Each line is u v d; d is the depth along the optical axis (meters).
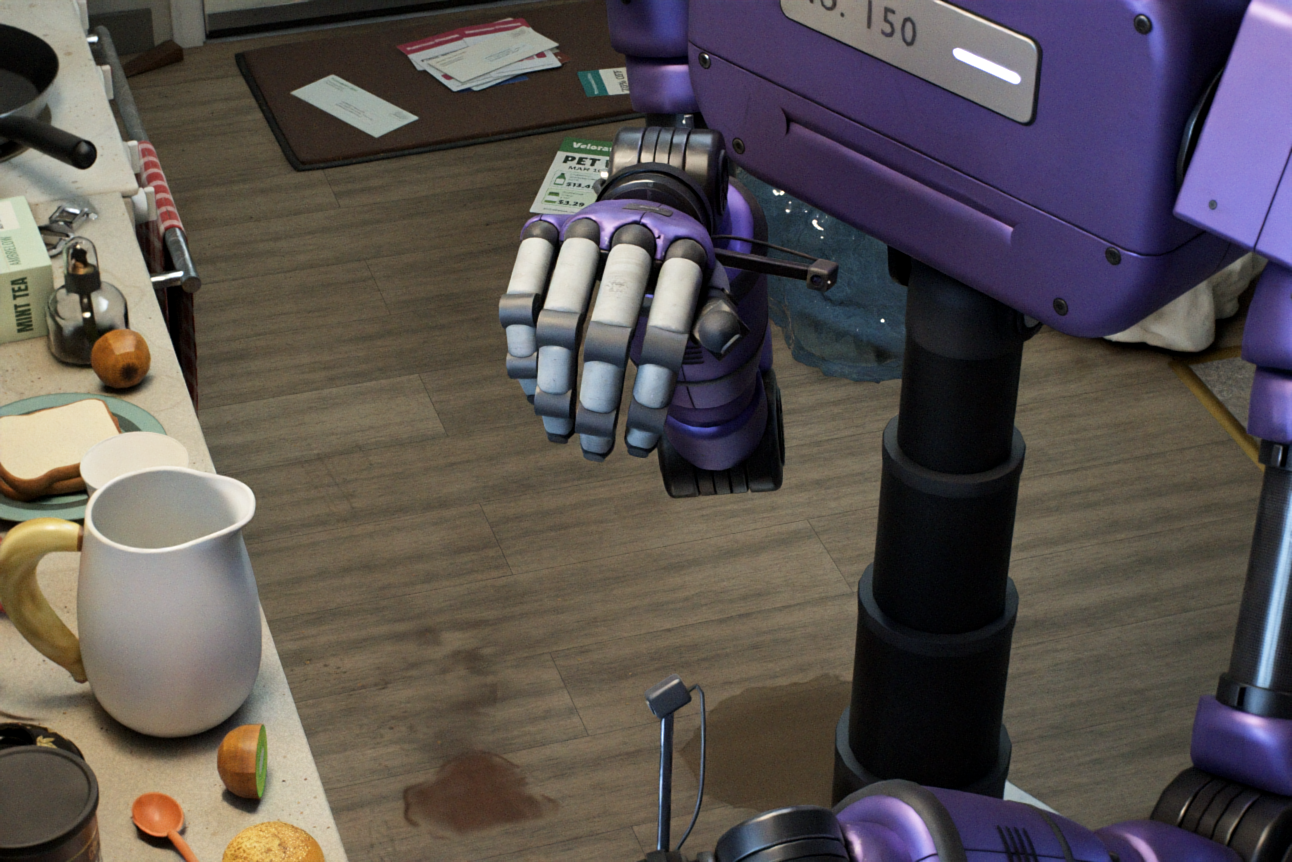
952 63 2.045
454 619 3.702
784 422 4.112
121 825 2.027
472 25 5.192
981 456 2.342
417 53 5.073
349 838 3.341
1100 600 3.762
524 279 1.807
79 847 1.840
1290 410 1.910
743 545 3.853
